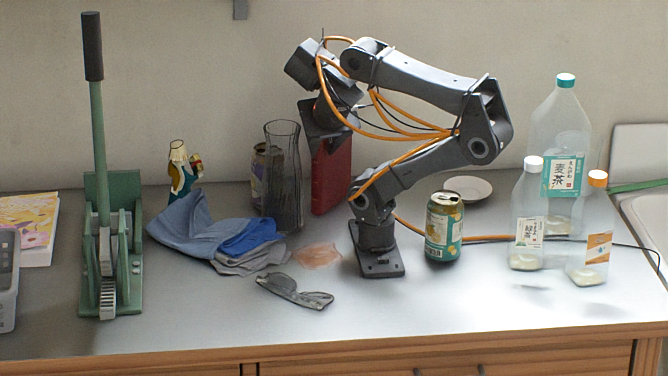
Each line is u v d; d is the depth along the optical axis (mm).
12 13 2397
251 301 2241
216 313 2209
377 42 2234
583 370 2281
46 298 2241
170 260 2352
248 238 2370
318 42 2496
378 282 2298
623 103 2639
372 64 2196
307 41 2277
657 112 2659
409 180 2261
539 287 2290
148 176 2589
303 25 2476
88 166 2563
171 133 2551
